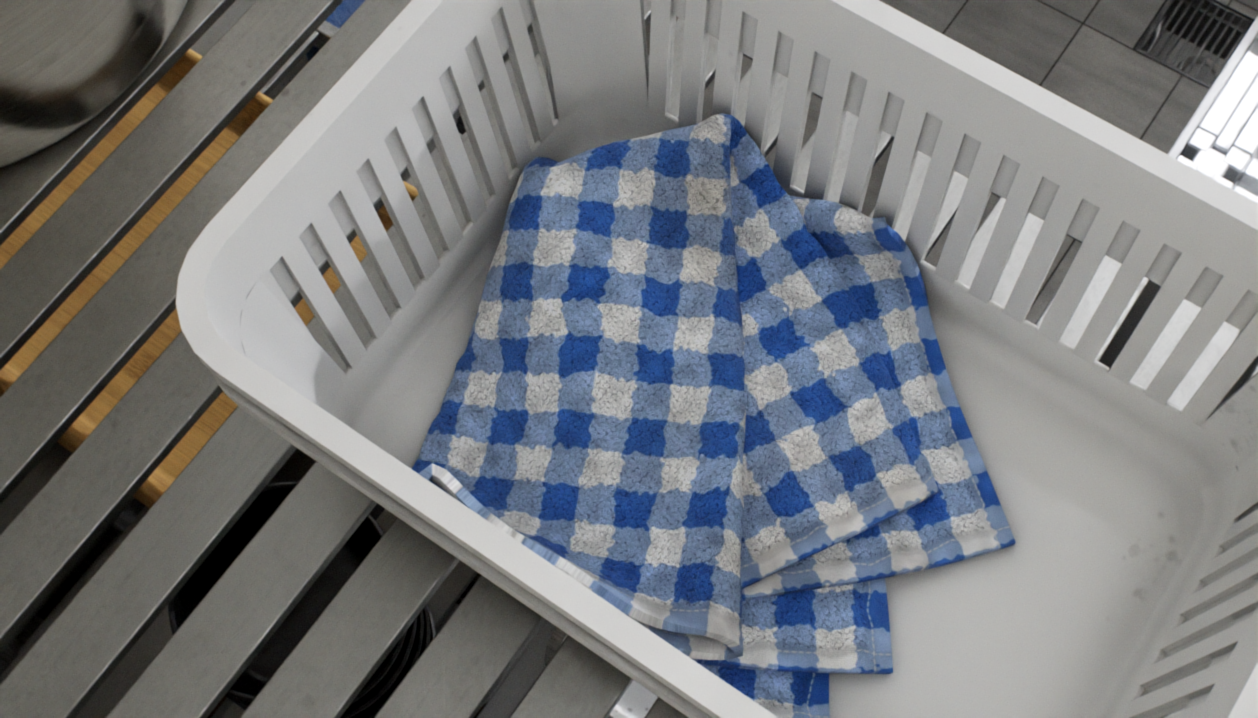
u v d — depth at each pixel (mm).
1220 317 551
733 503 582
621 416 606
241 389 490
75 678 631
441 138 594
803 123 617
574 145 688
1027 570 613
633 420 606
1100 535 618
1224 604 525
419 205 718
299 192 533
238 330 529
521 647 635
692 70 631
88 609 642
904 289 642
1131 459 631
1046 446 634
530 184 644
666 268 629
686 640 563
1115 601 607
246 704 803
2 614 642
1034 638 602
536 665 991
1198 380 676
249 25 760
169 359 688
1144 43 2797
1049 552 616
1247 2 2829
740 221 641
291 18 762
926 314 643
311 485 663
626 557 582
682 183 632
